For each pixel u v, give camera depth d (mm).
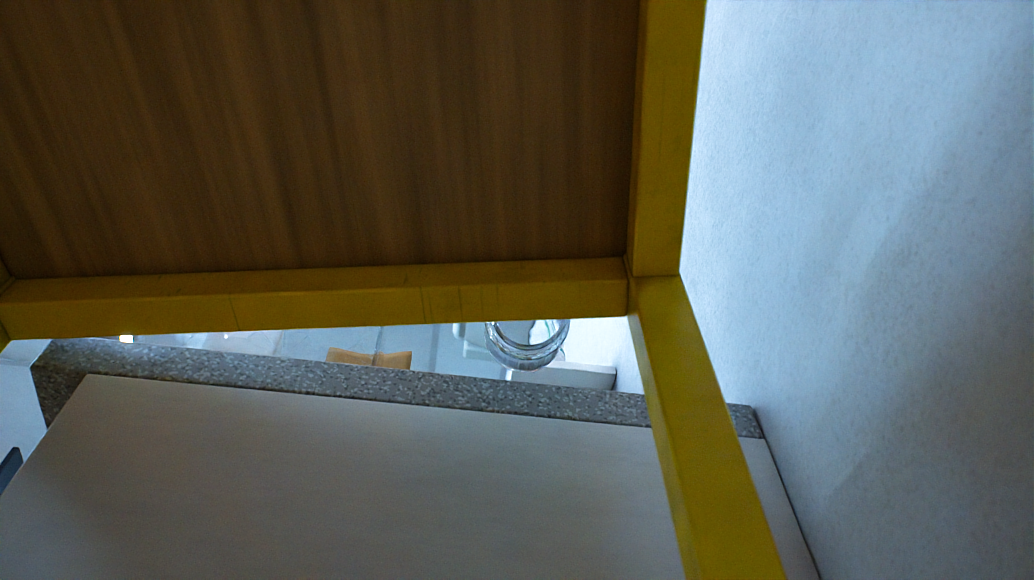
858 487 457
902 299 435
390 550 451
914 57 451
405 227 515
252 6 429
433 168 490
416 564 446
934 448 392
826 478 495
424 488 494
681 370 424
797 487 532
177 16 432
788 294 581
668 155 452
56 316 509
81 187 492
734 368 670
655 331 454
